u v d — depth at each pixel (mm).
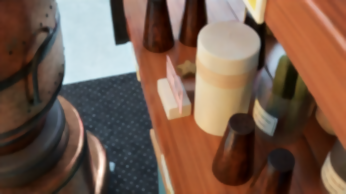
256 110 544
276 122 516
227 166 490
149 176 1555
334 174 455
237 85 494
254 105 605
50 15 762
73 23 2231
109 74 1946
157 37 667
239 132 451
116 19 743
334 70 108
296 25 125
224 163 491
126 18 756
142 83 651
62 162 1012
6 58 671
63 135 1019
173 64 668
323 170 487
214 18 753
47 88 807
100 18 2256
